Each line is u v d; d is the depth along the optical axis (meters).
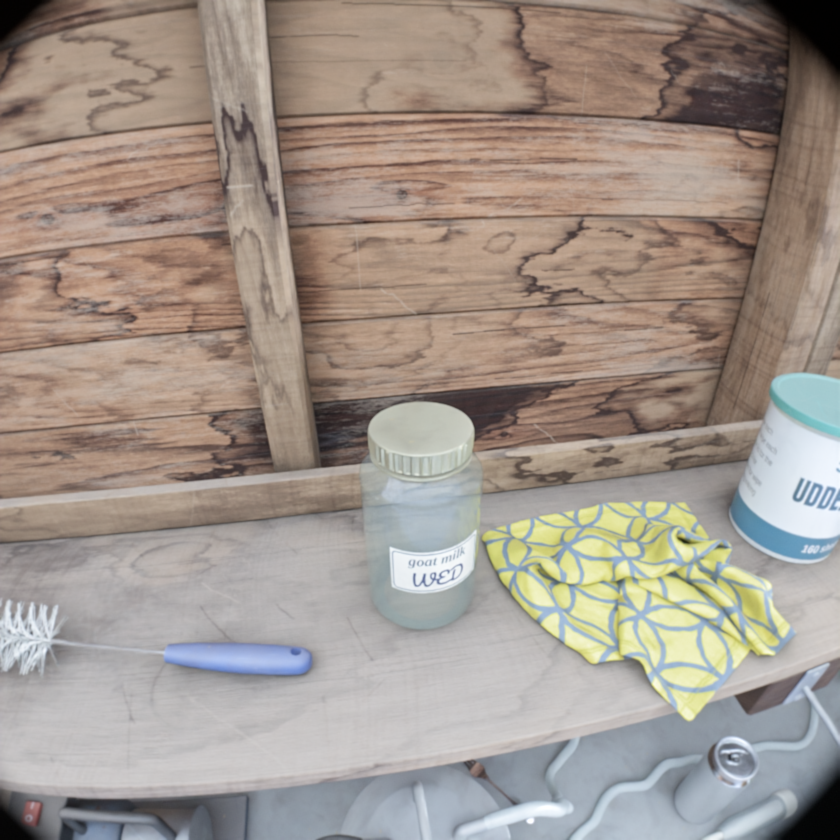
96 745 0.298
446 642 0.373
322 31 0.384
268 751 0.301
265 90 0.334
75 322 0.473
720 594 0.370
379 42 0.395
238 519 0.494
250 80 0.326
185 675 0.349
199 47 0.375
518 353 0.570
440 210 0.476
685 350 0.604
